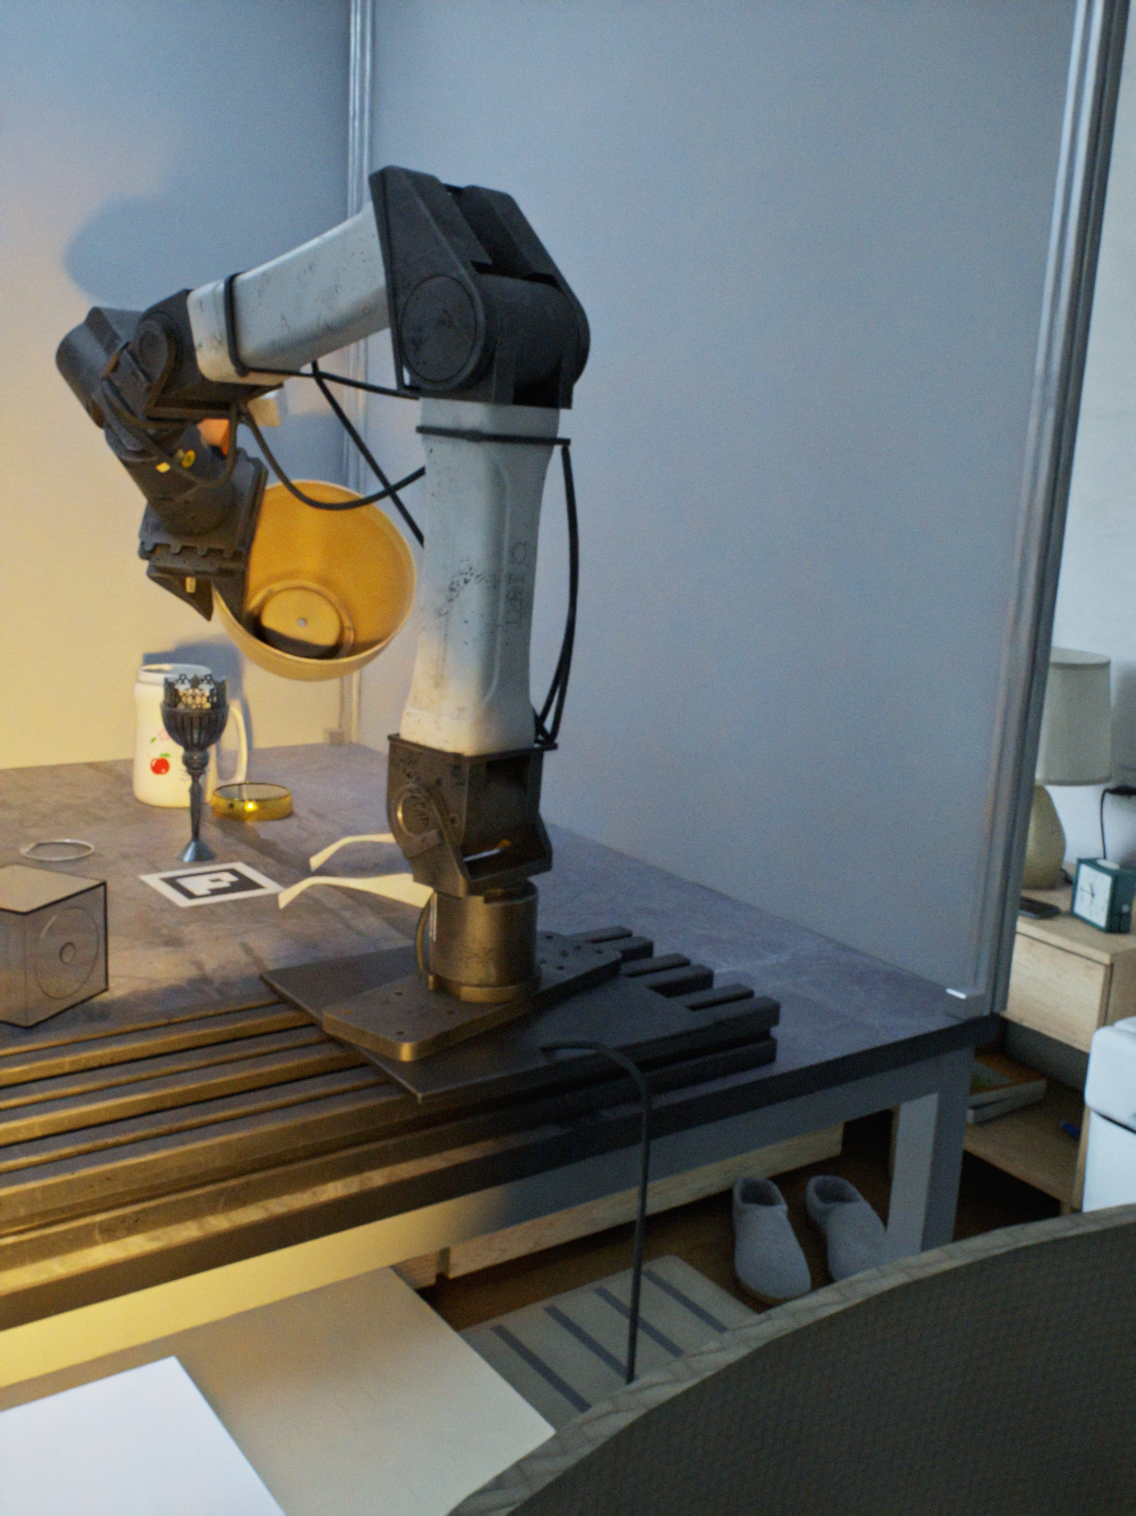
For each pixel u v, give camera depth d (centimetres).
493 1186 79.2
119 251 152.1
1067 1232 10.2
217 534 106.2
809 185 110.8
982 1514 11.0
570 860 133.7
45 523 153.5
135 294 153.9
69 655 157.7
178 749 143.2
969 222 99.3
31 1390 154.9
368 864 129.2
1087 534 252.4
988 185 97.8
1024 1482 11.1
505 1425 153.4
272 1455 147.1
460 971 84.6
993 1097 247.7
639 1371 199.9
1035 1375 10.7
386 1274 179.5
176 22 150.7
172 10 150.2
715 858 126.3
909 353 104.4
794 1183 254.4
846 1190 243.2
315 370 94.6
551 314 79.3
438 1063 78.4
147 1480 116.3
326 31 159.9
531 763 85.9
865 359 107.8
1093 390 249.1
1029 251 95.7
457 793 82.3
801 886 118.0
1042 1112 250.9
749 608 120.1
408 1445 149.6
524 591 82.5
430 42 151.9
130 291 153.6
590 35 130.5
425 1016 82.0
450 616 82.1
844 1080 94.4
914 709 106.9
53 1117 71.8
